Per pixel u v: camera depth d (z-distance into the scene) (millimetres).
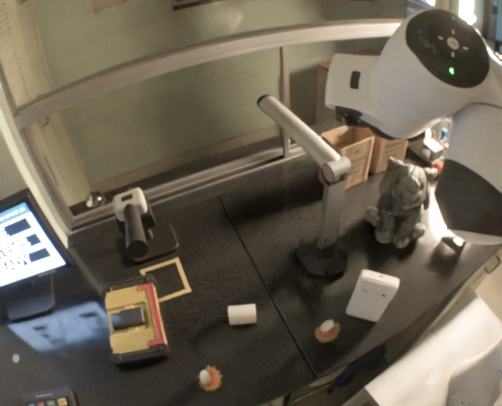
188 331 713
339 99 340
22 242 645
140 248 522
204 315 741
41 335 690
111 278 823
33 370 611
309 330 694
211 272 824
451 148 253
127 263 855
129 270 839
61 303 765
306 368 630
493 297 1540
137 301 741
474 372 513
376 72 299
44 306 740
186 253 869
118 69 714
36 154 762
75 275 831
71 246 906
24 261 680
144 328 696
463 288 900
